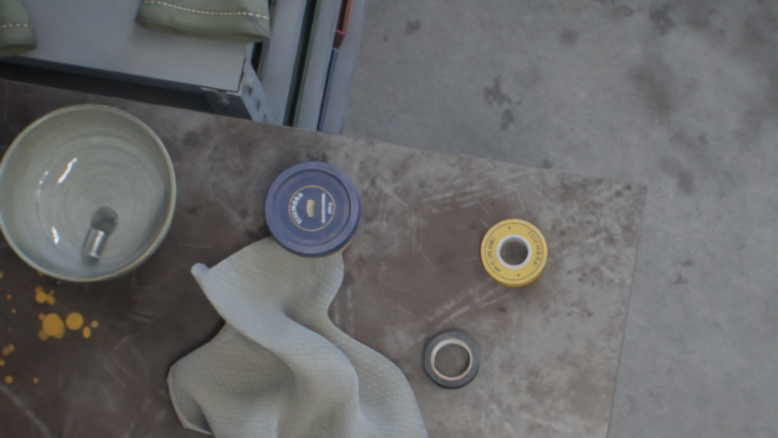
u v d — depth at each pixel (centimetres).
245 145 165.7
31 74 195.9
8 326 163.1
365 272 163.7
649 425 249.6
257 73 189.7
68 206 163.9
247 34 171.3
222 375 160.2
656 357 251.1
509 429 161.3
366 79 257.8
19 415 161.8
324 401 156.7
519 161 255.7
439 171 165.2
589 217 164.4
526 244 162.5
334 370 156.2
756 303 252.3
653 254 253.5
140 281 163.7
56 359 162.6
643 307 252.2
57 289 163.6
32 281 163.7
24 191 162.1
